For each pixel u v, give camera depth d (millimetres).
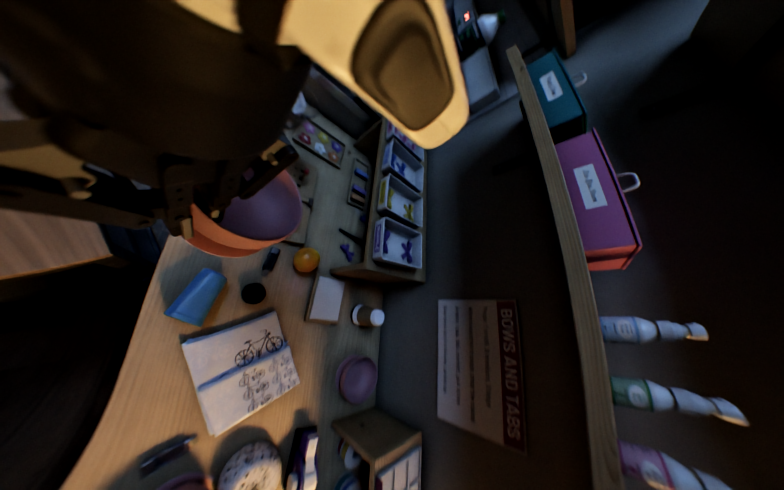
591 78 414
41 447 485
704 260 241
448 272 559
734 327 210
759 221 216
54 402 501
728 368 206
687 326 179
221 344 353
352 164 717
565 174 273
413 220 583
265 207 232
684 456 209
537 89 336
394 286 696
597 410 168
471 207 564
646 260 289
